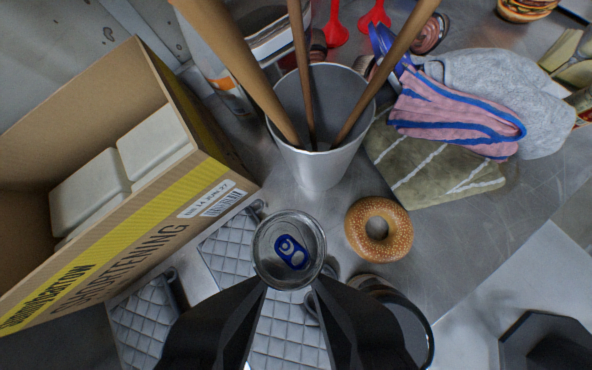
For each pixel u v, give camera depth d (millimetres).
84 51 213
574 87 248
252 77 56
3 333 155
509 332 255
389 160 227
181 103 174
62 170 256
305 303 212
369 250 202
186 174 146
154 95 257
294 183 275
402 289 215
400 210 211
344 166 172
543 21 291
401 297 152
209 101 352
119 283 235
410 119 227
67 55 206
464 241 219
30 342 340
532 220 213
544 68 261
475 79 195
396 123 234
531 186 223
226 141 275
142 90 242
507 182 229
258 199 261
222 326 52
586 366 190
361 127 161
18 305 139
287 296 209
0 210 208
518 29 293
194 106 226
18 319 154
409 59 287
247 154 303
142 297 234
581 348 216
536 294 266
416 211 238
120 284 240
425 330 142
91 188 245
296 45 123
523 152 211
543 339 241
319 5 336
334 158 134
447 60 206
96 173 252
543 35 283
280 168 286
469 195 222
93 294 212
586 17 262
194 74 304
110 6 196
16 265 194
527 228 211
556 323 245
